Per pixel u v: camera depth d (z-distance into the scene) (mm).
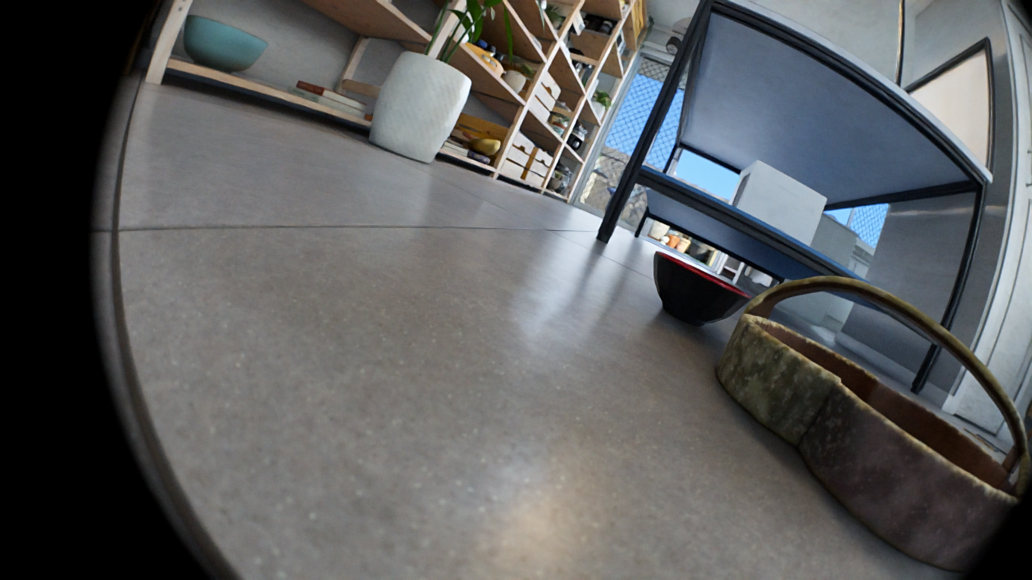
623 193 868
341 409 65
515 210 703
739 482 103
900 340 974
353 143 611
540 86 1823
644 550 62
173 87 236
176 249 59
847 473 101
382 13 728
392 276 153
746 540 71
